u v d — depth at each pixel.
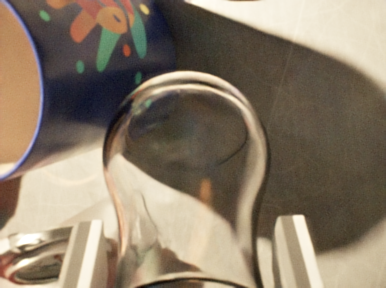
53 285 0.439
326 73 0.342
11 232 0.446
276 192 0.364
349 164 0.345
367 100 0.336
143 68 0.347
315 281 0.205
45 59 0.289
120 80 0.332
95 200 0.414
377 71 0.331
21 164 0.300
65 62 0.299
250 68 0.359
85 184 0.415
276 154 0.360
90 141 0.336
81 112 0.312
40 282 0.403
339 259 0.355
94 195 0.414
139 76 0.345
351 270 0.353
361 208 0.346
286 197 0.362
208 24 0.364
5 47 0.381
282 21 0.347
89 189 0.414
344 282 0.356
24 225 0.441
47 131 0.297
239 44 0.359
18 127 0.375
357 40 0.333
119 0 0.349
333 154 0.347
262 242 0.372
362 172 0.343
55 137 0.305
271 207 0.366
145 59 0.349
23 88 0.393
